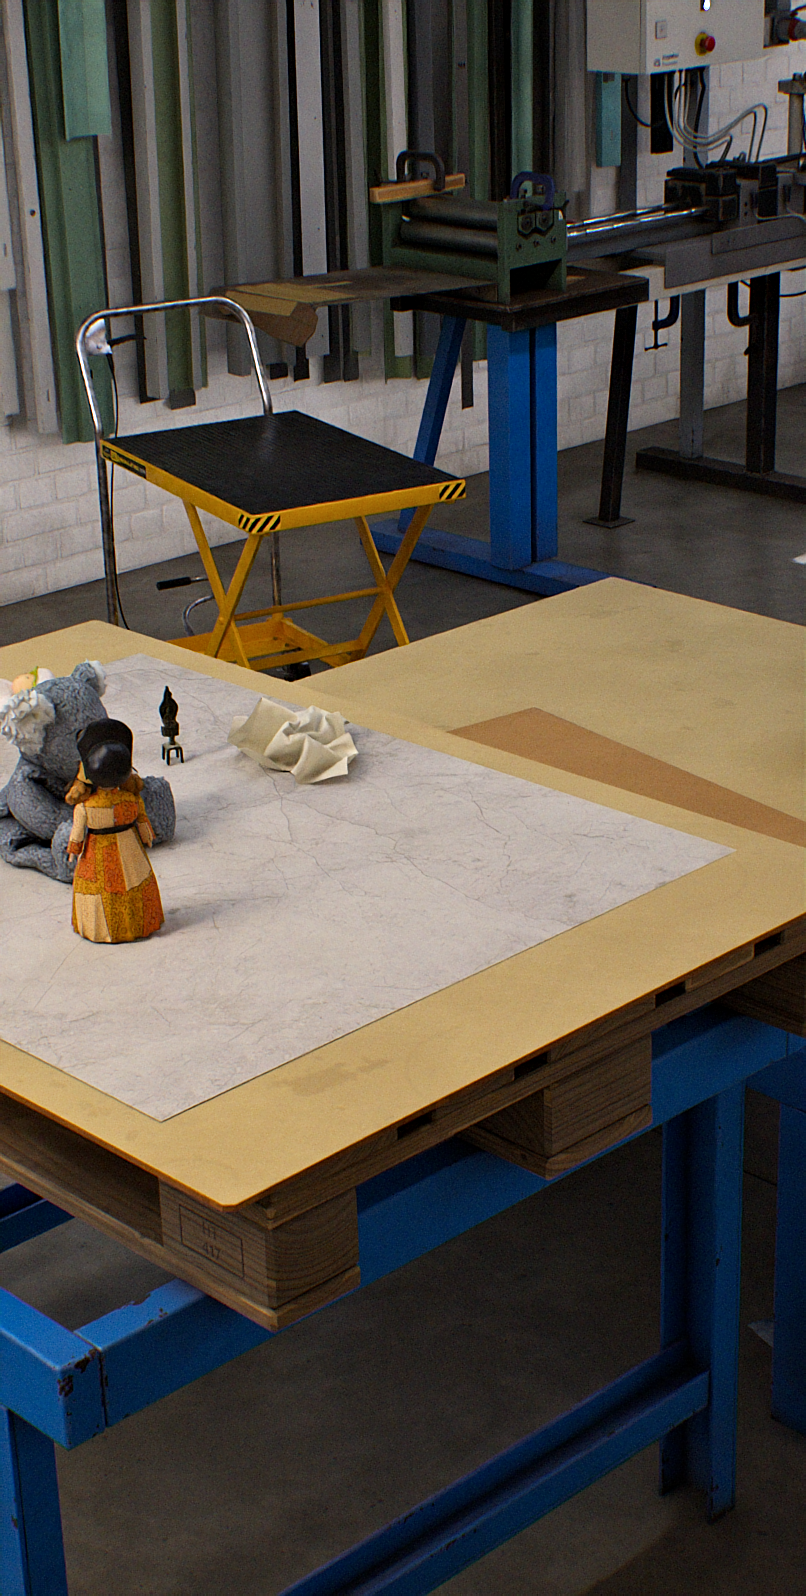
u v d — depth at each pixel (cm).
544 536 631.7
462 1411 315.7
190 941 241.0
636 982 230.6
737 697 358.8
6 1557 218.5
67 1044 222.0
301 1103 211.2
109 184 620.7
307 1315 221.4
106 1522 297.4
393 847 260.9
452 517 695.1
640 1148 374.6
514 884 251.4
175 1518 297.7
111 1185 224.4
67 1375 202.8
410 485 484.8
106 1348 205.2
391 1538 263.4
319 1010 226.8
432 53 683.4
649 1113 235.2
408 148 686.3
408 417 712.1
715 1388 287.2
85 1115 210.3
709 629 387.4
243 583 487.9
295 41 634.4
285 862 258.0
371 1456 307.7
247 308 567.9
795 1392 308.2
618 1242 350.9
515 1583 285.6
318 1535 294.2
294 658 523.7
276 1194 201.4
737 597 621.7
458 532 681.2
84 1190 223.7
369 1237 224.6
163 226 616.7
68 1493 302.6
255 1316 207.0
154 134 600.8
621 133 740.0
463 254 605.0
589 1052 226.1
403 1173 229.3
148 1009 227.9
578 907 246.0
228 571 653.0
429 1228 230.2
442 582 639.4
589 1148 229.9
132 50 594.4
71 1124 209.2
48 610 626.0
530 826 265.2
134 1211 220.2
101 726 237.3
